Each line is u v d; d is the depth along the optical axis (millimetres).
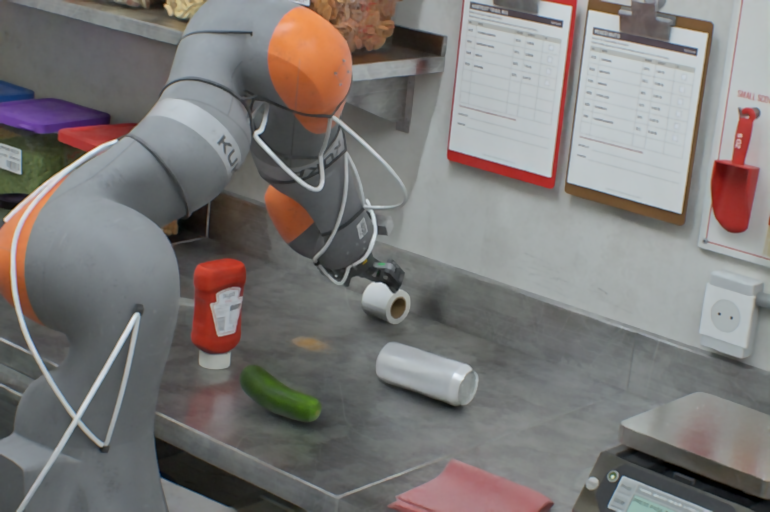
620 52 2621
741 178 2518
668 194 2602
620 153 2649
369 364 2716
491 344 2867
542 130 2743
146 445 2101
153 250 2007
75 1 3082
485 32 2790
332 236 2502
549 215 2791
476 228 2899
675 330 2661
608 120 2655
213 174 2125
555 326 2791
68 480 2042
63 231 1993
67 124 3329
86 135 3239
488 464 2368
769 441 2169
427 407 2557
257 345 2753
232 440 2366
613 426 2554
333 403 2537
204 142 2112
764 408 2551
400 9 2937
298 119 2286
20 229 2026
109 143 2149
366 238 2569
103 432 2040
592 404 2636
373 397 2576
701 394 2316
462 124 2852
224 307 2601
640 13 2572
